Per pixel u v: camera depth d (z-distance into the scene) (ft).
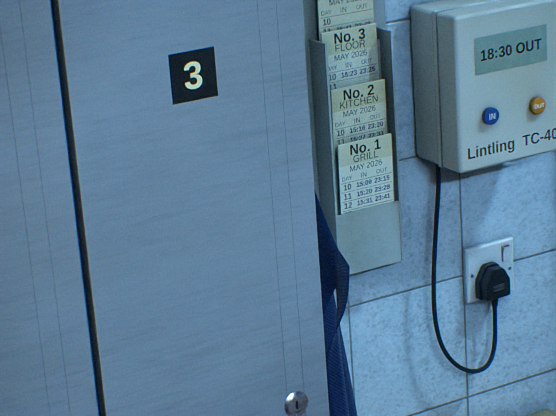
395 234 7.424
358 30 7.143
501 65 7.203
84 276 5.238
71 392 5.263
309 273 5.600
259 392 5.624
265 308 5.548
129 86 5.089
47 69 4.941
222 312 5.467
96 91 5.038
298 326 5.634
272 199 5.451
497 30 7.147
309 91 7.167
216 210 5.356
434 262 7.640
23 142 4.962
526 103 7.329
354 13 7.130
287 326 5.611
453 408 8.071
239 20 5.220
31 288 5.099
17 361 5.140
